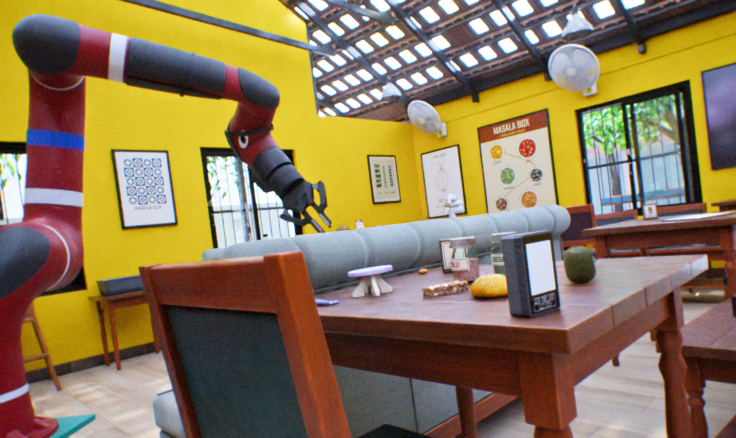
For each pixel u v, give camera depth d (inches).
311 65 243.32
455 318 27.88
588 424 78.49
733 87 180.31
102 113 176.44
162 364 160.18
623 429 75.31
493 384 28.20
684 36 190.17
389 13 209.92
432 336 28.14
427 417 65.34
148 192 184.71
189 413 31.12
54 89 40.11
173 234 190.88
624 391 90.09
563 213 91.49
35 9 164.46
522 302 25.85
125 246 178.60
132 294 161.34
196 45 202.85
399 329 29.93
